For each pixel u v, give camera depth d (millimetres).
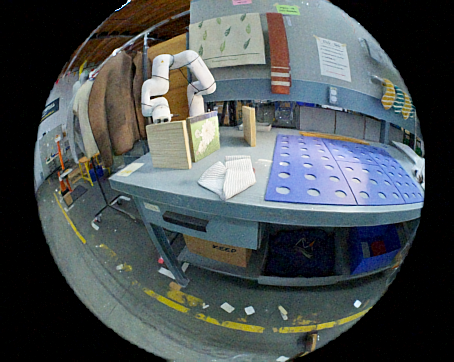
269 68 853
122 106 765
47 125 2765
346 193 349
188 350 429
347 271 645
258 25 650
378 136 933
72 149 963
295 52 747
